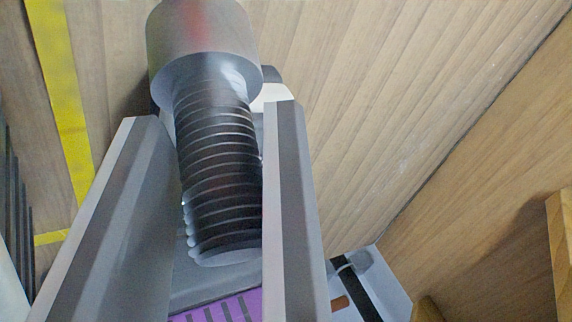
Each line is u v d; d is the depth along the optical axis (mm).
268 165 68
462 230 415
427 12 229
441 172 428
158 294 74
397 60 252
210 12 90
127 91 183
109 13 152
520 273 364
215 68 90
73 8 145
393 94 281
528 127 335
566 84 303
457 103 334
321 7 193
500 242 377
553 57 309
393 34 231
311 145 287
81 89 172
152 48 92
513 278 371
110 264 58
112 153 76
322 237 446
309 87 236
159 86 93
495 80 331
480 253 400
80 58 160
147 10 157
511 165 354
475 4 242
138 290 66
